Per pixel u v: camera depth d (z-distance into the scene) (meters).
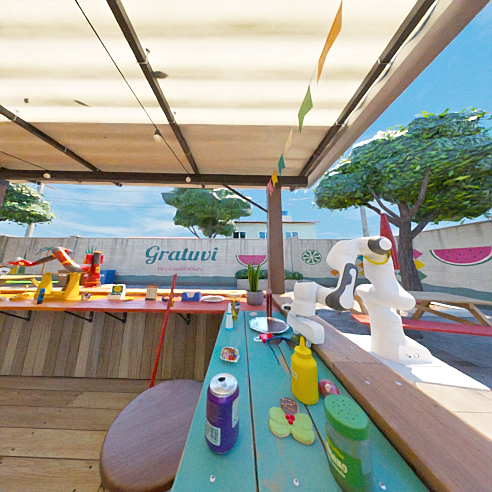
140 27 0.688
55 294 1.308
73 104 1.051
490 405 1.155
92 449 0.861
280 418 0.327
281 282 1.475
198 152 1.482
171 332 1.431
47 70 0.864
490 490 0.206
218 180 1.724
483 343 2.054
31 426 0.977
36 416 1.040
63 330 1.455
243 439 0.294
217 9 0.640
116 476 0.356
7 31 0.716
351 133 1.230
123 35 0.715
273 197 1.631
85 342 1.432
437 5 0.604
